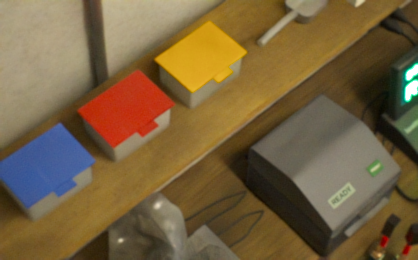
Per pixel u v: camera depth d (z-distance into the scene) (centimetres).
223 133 124.9
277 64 132.1
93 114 118.9
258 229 174.6
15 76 118.8
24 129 129.0
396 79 174.6
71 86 130.4
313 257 171.6
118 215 117.7
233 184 180.2
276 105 191.9
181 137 123.9
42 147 115.6
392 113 182.1
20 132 128.7
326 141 167.3
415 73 178.1
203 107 127.0
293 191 164.3
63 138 116.6
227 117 126.2
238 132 187.5
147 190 119.1
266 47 133.9
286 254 171.7
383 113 184.4
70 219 115.9
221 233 173.3
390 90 178.1
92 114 118.9
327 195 162.8
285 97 193.3
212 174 181.3
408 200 179.8
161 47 133.0
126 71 130.1
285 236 173.9
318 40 135.1
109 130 117.6
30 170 113.6
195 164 182.5
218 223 174.9
